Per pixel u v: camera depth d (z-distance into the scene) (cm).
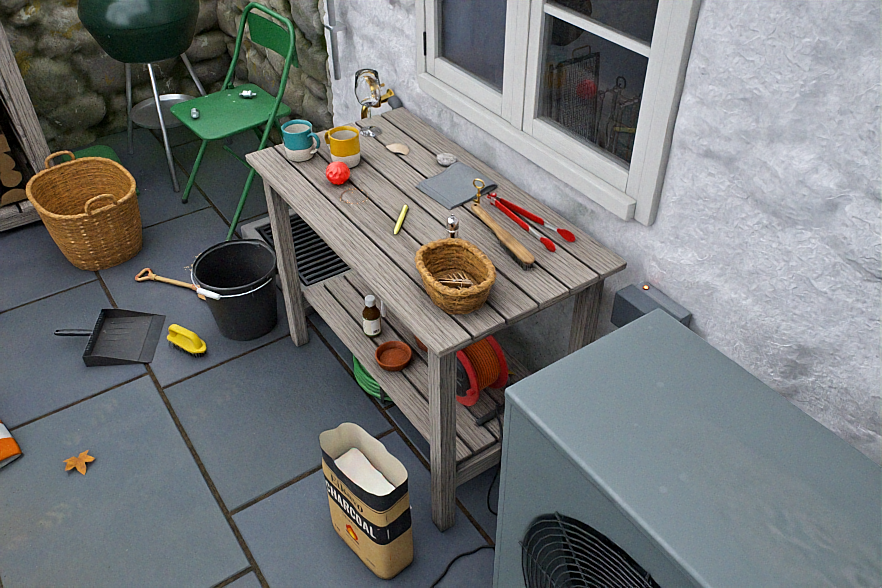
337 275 276.8
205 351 261.3
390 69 252.2
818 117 132.6
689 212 165.3
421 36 227.5
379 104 253.4
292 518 209.9
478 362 199.0
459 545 202.9
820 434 123.6
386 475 190.9
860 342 142.1
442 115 236.3
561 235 186.7
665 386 132.1
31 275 295.0
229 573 197.3
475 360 198.8
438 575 196.3
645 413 127.4
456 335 160.3
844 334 144.1
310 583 195.0
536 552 154.8
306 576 196.5
